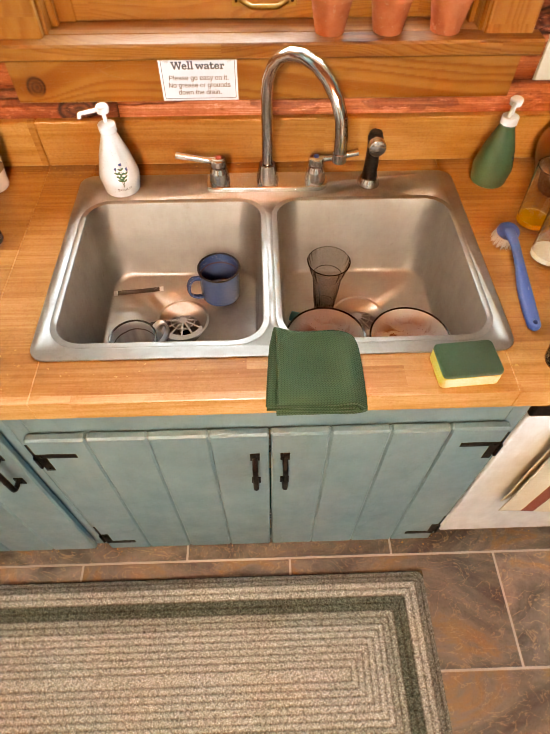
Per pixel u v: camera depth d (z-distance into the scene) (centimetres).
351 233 114.5
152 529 133.4
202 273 115.8
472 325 94.7
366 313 115.1
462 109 110.6
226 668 137.7
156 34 95.8
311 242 116.0
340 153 88.4
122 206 107.4
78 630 142.9
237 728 130.1
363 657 139.3
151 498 116.7
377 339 86.1
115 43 93.6
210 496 116.9
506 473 117.5
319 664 138.3
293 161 116.5
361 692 134.6
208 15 98.7
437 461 105.7
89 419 91.9
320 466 105.9
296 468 106.3
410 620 144.4
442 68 101.3
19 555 155.3
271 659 139.0
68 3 96.3
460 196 109.2
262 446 97.9
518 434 102.2
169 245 115.4
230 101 108.3
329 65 100.2
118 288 119.1
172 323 116.3
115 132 99.5
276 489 114.8
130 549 156.4
